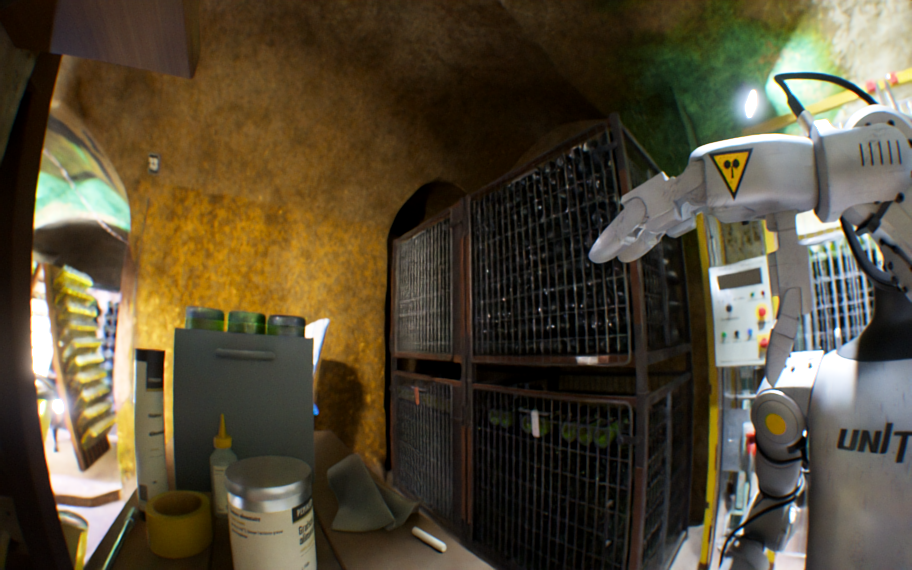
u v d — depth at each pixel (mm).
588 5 1570
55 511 220
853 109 1354
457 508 1951
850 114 1396
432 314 2471
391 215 3220
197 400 484
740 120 2076
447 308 2227
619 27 1701
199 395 488
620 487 1101
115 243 3952
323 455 772
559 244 1542
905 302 122
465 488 1910
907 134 64
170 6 134
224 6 1508
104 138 1566
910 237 67
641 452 1065
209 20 1545
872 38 905
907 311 120
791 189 121
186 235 2092
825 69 1291
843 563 120
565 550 1247
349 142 2673
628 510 1047
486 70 2354
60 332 1530
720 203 151
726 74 1771
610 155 1283
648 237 241
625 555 1015
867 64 1053
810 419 193
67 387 1503
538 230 1667
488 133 3114
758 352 1074
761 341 1051
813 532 161
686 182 168
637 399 1113
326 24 1869
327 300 2801
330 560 358
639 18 1608
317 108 2364
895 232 75
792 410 219
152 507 288
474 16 1786
